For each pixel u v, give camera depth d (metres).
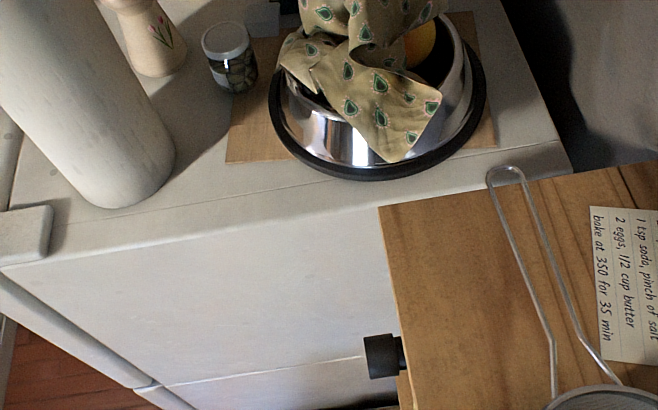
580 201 0.467
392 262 0.462
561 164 0.580
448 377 0.410
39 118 0.498
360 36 0.484
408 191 0.589
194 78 0.718
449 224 0.473
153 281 0.675
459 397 0.402
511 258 0.450
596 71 0.586
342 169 0.598
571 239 0.451
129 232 0.610
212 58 0.640
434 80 0.632
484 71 0.658
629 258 0.436
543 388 0.397
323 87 0.546
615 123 0.565
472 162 0.596
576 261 0.441
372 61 0.522
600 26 0.562
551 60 0.698
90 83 0.493
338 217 0.598
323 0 0.570
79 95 0.492
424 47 0.603
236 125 0.663
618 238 0.445
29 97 0.475
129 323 0.772
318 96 0.616
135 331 0.798
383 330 0.910
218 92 0.700
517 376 0.403
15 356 2.432
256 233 0.607
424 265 0.457
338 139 0.583
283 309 0.791
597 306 0.420
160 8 0.674
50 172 0.670
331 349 0.961
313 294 0.759
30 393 2.333
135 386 1.013
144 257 0.624
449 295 0.441
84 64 0.480
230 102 0.688
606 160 0.597
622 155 0.562
